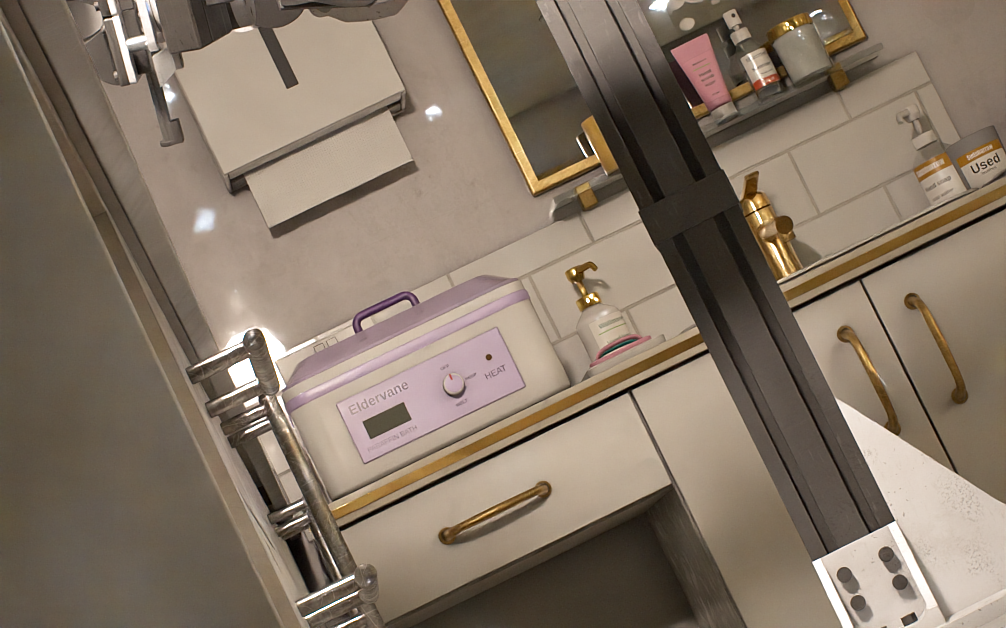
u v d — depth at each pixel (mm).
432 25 4066
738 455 3530
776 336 1918
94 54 1772
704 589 3706
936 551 1886
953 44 4090
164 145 1794
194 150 4029
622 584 3942
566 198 4038
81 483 865
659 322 4009
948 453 3540
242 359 1499
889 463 1893
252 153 3898
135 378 871
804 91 4072
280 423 2031
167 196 4018
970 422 3546
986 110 4078
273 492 3191
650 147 1927
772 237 3903
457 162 4040
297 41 3922
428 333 3592
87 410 869
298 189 3956
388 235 4021
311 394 3575
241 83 3911
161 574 862
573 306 4008
